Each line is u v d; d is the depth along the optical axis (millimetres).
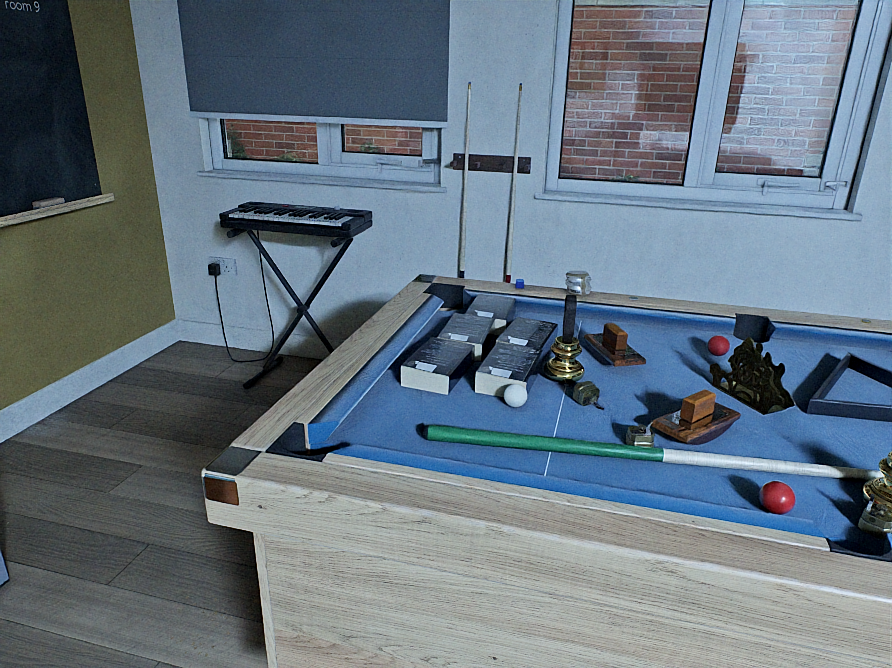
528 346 1479
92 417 2789
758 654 941
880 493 994
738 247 2677
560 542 877
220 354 3427
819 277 2638
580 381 1417
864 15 2356
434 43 2685
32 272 2653
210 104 3039
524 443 1142
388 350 1453
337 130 3025
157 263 3370
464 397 1336
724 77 2541
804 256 2624
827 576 816
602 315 1757
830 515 999
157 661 1654
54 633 1729
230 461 1024
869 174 2462
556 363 1401
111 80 2933
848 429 1247
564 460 1126
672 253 2754
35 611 1797
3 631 1731
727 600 841
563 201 2794
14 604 1818
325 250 3176
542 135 2719
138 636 1725
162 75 3067
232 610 1815
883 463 997
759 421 1269
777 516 932
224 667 1642
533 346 1480
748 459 1104
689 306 1767
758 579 819
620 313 1732
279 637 1200
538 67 2628
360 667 1172
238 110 3014
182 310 3533
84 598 1844
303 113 2938
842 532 962
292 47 2844
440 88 2742
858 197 2499
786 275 2667
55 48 2620
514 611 1031
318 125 3030
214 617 1790
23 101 2511
